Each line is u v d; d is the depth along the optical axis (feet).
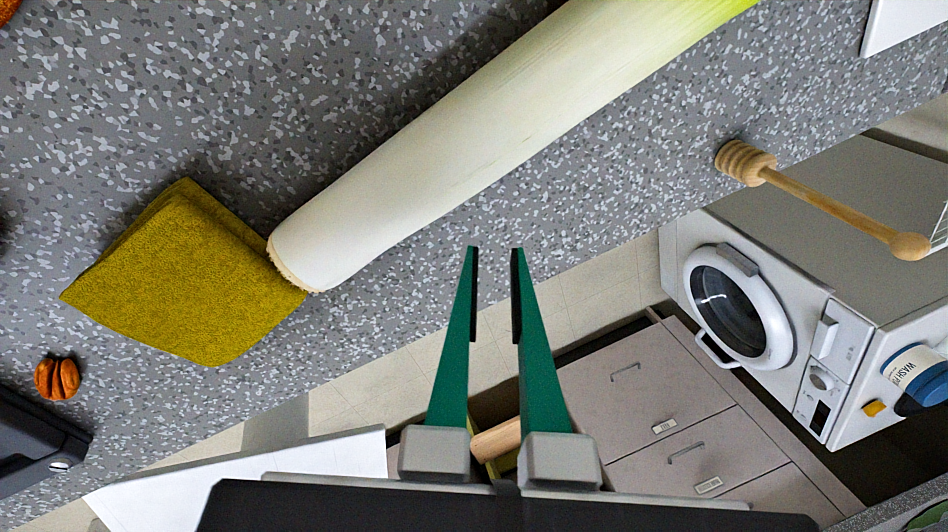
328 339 0.884
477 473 6.293
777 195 3.899
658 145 0.824
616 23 0.538
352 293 0.834
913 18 0.787
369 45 0.602
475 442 5.388
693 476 4.257
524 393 0.380
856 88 0.871
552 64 0.552
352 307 0.854
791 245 3.477
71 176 0.598
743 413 4.507
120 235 0.660
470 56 0.645
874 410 3.265
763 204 3.879
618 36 0.541
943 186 3.392
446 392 0.367
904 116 3.817
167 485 1.668
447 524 0.254
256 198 0.682
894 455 5.486
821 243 3.398
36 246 0.638
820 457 5.729
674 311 6.142
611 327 5.974
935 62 0.886
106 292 0.609
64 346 0.740
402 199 0.602
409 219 0.624
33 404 0.785
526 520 0.254
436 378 0.376
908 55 0.858
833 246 3.343
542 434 0.337
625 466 4.528
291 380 0.922
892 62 0.857
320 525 0.254
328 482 0.321
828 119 0.898
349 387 5.295
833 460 5.660
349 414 5.579
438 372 0.380
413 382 5.550
